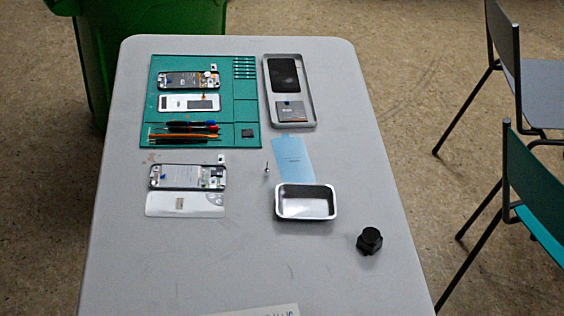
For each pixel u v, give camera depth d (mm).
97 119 2646
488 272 2277
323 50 1828
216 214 1348
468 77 3147
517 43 1928
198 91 1647
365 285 1244
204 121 1542
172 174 1417
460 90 3063
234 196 1392
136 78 1673
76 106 2786
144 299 1187
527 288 2237
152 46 1785
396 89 3035
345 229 1344
